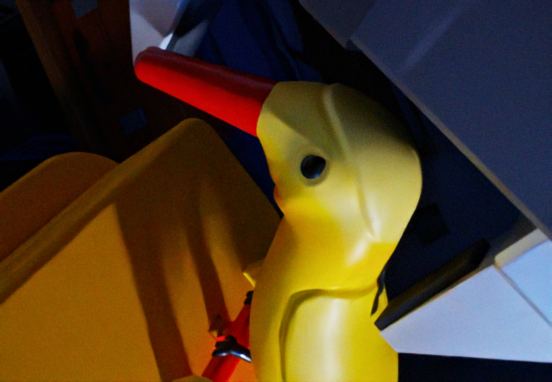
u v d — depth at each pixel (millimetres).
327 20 64
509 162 59
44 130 1558
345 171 87
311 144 88
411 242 3584
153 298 125
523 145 58
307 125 89
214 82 95
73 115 1158
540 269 78
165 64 97
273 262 105
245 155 1640
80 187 171
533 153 57
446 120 61
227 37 1958
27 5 1167
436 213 3324
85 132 1157
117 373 113
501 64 56
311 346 104
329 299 99
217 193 152
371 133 87
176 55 98
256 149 1723
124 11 1188
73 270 114
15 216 153
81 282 114
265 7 2985
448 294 92
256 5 2939
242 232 154
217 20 1937
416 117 3453
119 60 1189
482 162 61
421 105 63
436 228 3318
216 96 95
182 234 138
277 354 108
